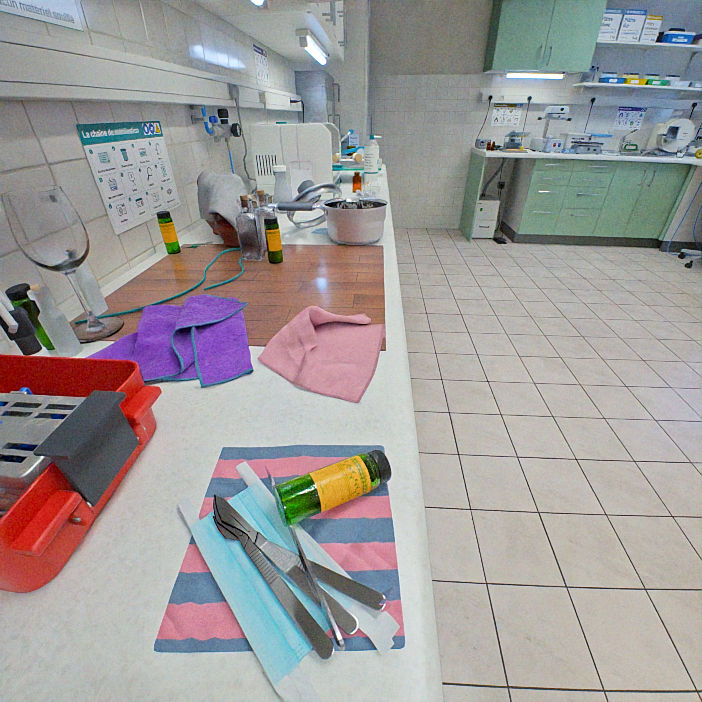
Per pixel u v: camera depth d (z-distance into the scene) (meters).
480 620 0.943
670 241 3.435
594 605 0.961
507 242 3.775
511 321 2.331
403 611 0.232
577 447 1.441
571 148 3.294
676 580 1.003
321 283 0.686
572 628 0.917
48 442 0.233
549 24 2.832
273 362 0.469
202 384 0.425
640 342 2.102
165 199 0.893
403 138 3.714
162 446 0.353
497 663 0.861
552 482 1.305
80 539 0.266
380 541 0.271
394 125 3.651
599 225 3.513
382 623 0.225
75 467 0.243
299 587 0.234
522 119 3.520
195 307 0.559
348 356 0.480
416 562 0.258
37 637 0.216
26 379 0.361
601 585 1.004
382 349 0.492
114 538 0.273
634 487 1.275
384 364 0.466
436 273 3.040
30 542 0.208
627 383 1.780
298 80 2.199
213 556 0.257
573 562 1.063
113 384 0.354
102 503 0.289
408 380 0.443
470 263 3.239
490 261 3.283
